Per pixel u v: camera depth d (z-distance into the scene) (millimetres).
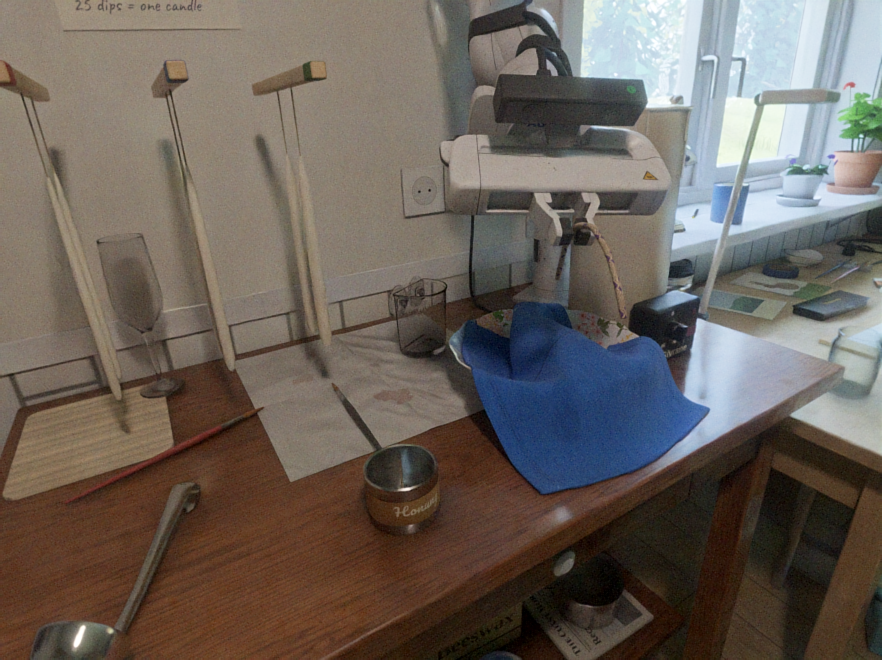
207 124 709
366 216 875
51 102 615
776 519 1590
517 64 517
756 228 1193
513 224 1048
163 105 676
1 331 658
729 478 794
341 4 751
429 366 744
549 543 443
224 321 559
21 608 389
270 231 799
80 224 668
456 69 878
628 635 964
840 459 799
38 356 683
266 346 853
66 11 595
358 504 485
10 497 506
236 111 723
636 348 624
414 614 378
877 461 706
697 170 1519
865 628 1241
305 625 369
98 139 650
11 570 424
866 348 982
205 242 524
